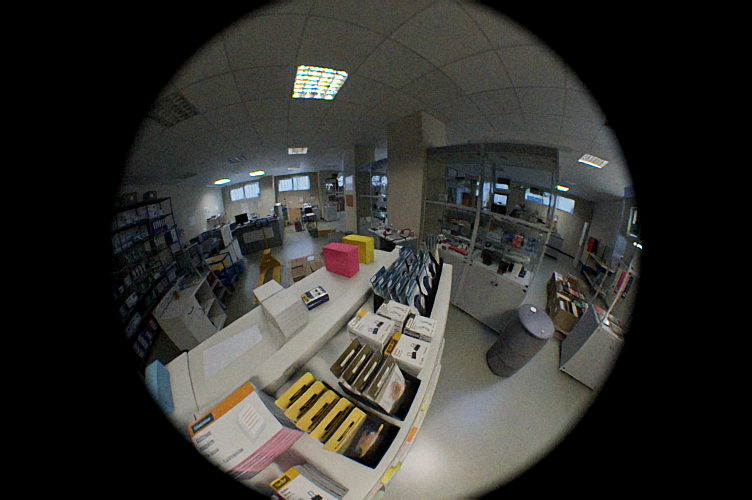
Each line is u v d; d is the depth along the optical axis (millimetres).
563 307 935
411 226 2440
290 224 7483
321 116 1687
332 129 2278
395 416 148
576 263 2139
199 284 1030
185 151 774
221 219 4932
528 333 672
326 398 137
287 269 3077
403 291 402
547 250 3318
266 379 178
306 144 2906
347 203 4626
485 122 1393
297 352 259
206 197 3447
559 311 928
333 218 7926
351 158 3765
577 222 2476
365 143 3361
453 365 1151
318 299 458
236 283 2375
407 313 323
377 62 660
